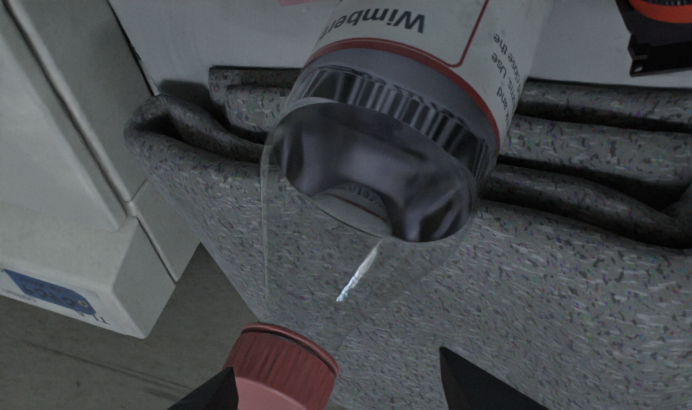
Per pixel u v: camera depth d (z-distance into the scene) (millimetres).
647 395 456
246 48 537
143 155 545
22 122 682
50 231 826
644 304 398
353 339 606
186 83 593
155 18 549
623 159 424
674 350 417
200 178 508
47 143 694
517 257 423
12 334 979
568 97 446
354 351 623
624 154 422
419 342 570
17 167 754
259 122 525
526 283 437
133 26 565
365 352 618
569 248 402
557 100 449
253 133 534
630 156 421
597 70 440
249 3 503
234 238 540
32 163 735
